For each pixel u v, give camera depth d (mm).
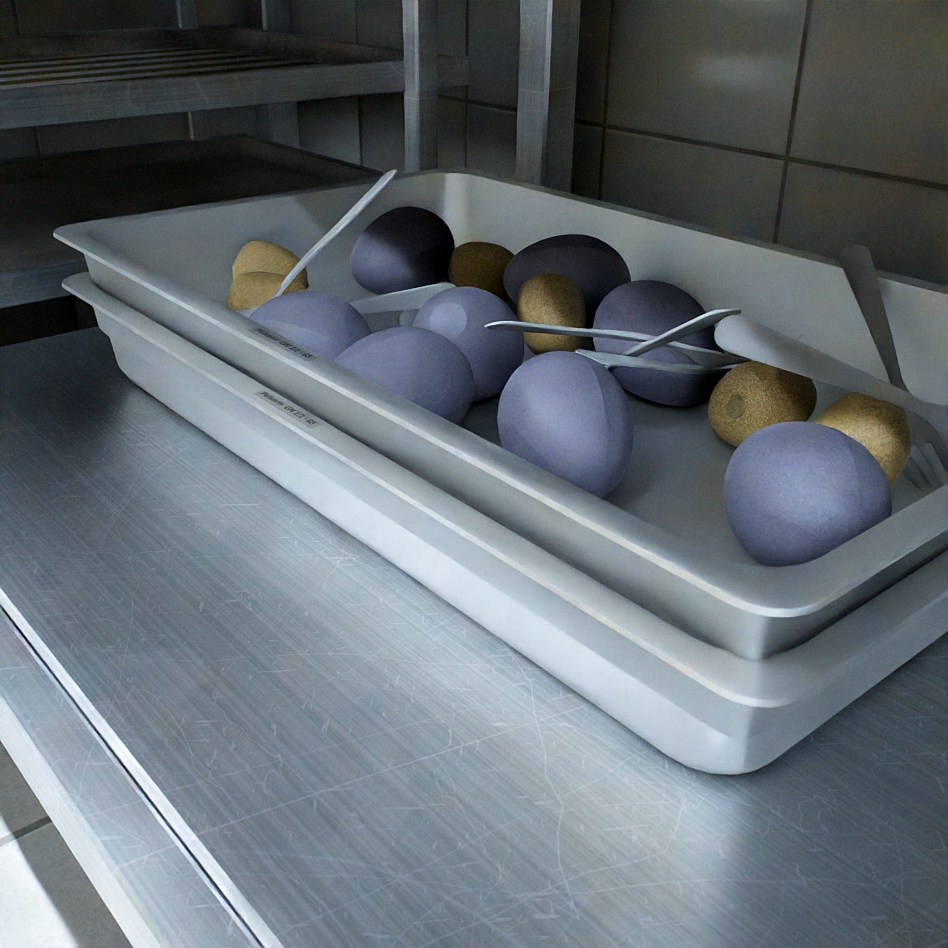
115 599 452
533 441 445
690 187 920
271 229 719
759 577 296
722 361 505
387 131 1231
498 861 326
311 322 518
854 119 787
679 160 921
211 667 411
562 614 374
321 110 1324
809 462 378
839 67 784
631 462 499
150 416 623
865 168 791
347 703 392
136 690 398
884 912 311
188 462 569
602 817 343
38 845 587
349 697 396
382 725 382
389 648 423
